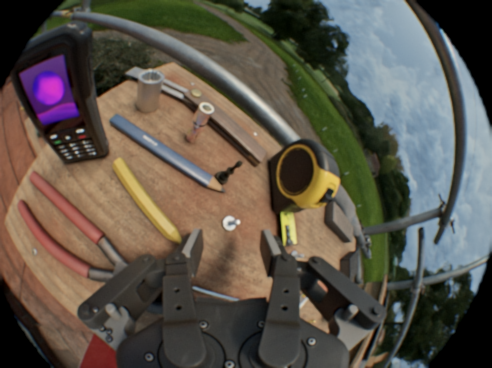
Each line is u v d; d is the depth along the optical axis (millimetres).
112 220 99
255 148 199
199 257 102
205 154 173
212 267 138
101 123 74
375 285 448
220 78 260
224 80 262
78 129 56
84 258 71
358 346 182
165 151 138
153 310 81
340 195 389
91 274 64
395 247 45997
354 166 15086
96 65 1211
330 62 23083
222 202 167
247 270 158
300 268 74
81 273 57
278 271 67
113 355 103
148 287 66
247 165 205
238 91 275
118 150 116
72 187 79
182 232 133
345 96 45459
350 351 182
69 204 67
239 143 190
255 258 169
